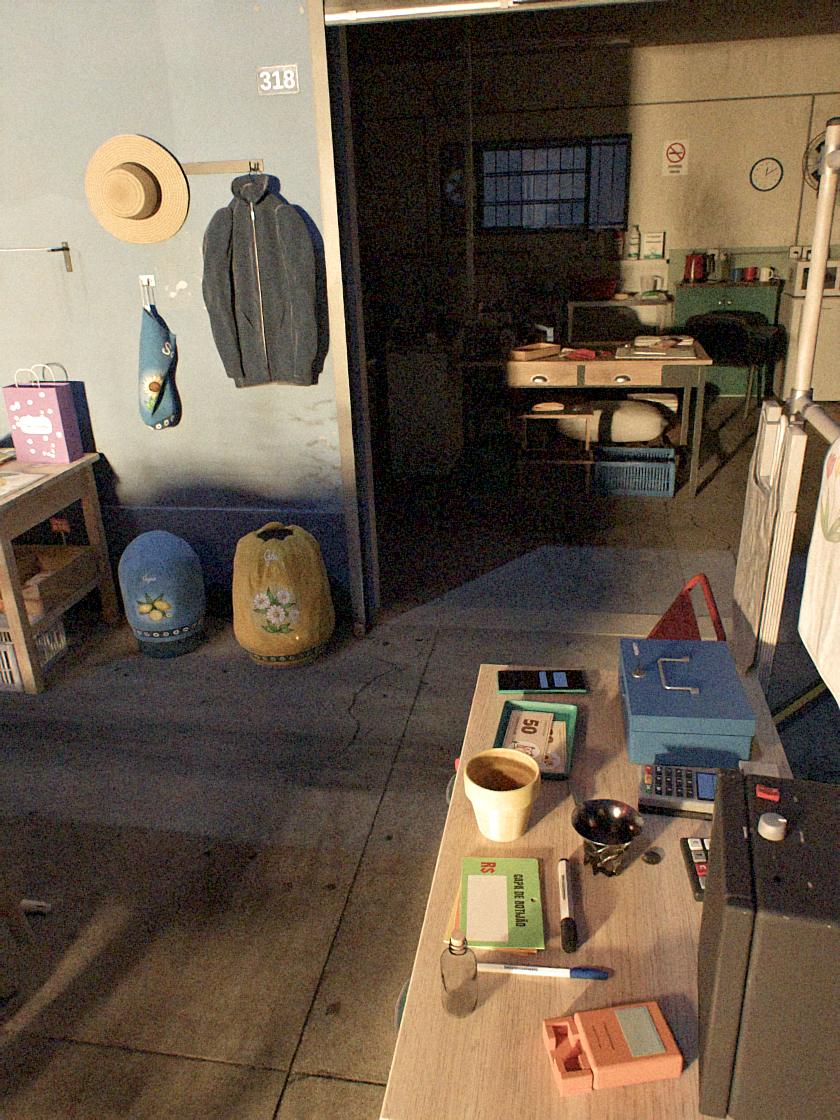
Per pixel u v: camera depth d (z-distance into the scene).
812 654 1.355
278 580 3.247
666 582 4.014
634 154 7.132
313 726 3.019
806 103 6.792
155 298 3.349
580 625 3.634
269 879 2.341
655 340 5.275
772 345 7.507
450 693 3.186
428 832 2.491
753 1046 0.776
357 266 3.325
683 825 1.213
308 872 2.360
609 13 5.487
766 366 7.327
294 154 3.062
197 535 3.705
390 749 2.875
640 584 4.005
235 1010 1.963
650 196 7.230
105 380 3.515
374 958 2.083
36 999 2.012
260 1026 1.923
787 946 0.726
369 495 3.637
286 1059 1.846
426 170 7.429
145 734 3.013
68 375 3.534
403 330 4.964
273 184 3.113
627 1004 0.915
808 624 1.386
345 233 3.144
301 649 3.344
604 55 6.903
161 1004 1.986
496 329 7.482
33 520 3.256
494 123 7.222
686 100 6.923
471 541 4.587
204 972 2.064
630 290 7.536
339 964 2.071
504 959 1.011
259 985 2.024
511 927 1.047
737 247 7.263
